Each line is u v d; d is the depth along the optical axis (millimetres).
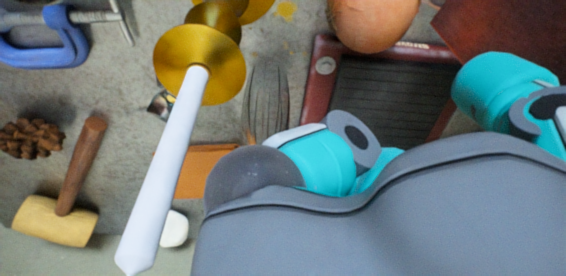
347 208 59
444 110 371
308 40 335
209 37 164
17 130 371
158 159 121
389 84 330
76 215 504
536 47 166
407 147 392
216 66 173
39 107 395
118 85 373
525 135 93
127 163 464
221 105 392
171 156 123
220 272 55
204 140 432
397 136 379
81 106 394
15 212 548
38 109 398
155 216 104
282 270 51
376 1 238
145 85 373
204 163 439
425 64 322
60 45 340
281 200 61
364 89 335
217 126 415
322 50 320
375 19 244
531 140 92
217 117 405
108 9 301
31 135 376
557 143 83
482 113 115
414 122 364
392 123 366
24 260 558
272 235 55
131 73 362
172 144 127
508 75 109
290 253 53
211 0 228
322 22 322
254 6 297
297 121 409
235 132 422
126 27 312
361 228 53
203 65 169
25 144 378
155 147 441
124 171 475
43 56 332
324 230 55
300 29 327
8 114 403
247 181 68
